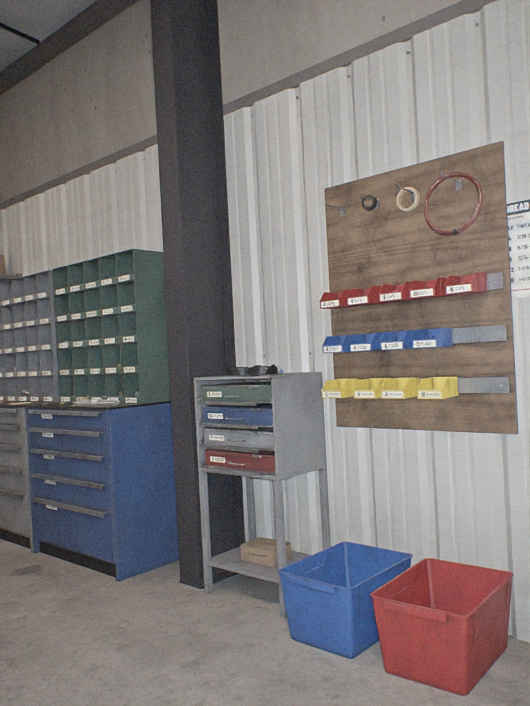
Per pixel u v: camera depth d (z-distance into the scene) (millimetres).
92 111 4409
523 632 2426
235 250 3387
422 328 2642
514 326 2408
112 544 3343
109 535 3358
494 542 2497
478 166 2457
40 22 4535
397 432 2764
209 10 3438
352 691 2129
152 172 3834
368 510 2905
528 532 2403
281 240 3169
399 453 2761
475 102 2495
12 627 2803
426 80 2614
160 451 3557
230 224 3406
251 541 3109
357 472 2912
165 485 3574
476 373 2492
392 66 2717
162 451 3568
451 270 2547
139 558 3423
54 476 3704
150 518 3488
